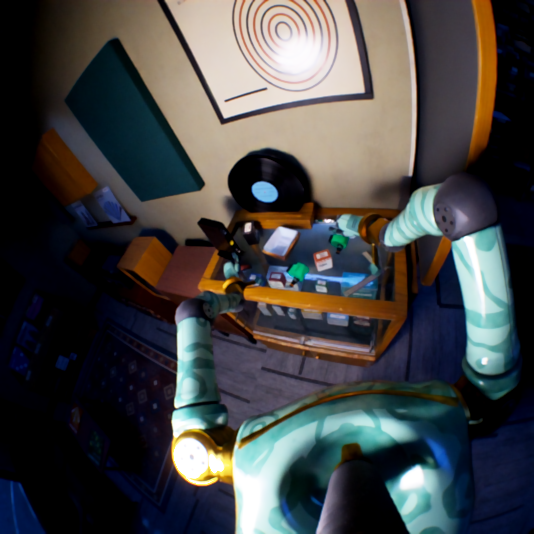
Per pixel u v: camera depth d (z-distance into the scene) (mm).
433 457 99
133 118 661
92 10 259
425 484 87
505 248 118
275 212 866
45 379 1587
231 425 1298
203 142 769
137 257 1159
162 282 1141
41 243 1895
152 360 1817
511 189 1417
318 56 403
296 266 705
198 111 652
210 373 292
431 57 249
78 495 702
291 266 723
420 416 132
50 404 1769
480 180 123
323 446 154
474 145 212
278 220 834
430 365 1083
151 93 607
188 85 566
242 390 1435
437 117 335
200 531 778
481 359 133
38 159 982
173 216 1287
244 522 113
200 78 525
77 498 681
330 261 671
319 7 281
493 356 121
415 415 135
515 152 1018
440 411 131
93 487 835
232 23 363
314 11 295
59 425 1367
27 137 898
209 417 232
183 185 937
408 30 253
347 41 342
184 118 688
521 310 691
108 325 2315
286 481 133
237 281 634
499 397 106
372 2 227
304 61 426
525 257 1049
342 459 145
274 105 562
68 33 314
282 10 310
